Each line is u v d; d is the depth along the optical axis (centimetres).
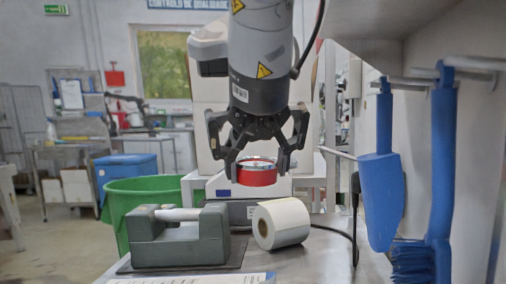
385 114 56.0
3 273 331.2
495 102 37.5
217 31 48.5
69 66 650.4
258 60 45.8
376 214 57.7
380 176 56.0
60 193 479.9
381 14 49.5
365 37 65.2
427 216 57.8
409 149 65.9
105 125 517.7
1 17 624.0
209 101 133.6
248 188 108.3
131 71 662.4
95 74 502.0
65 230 449.7
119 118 664.0
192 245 85.6
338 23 54.7
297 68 49.6
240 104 50.1
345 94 115.7
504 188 31.0
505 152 30.8
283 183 108.9
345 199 416.6
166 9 643.5
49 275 327.3
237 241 103.8
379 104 55.9
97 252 380.4
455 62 28.2
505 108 35.7
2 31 629.0
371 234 59.4
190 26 660.7
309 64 133.2
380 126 56.6
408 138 66.2
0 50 635.6
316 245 102.5
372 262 91.1
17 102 650.5
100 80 503.3
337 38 66.1
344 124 430.9
